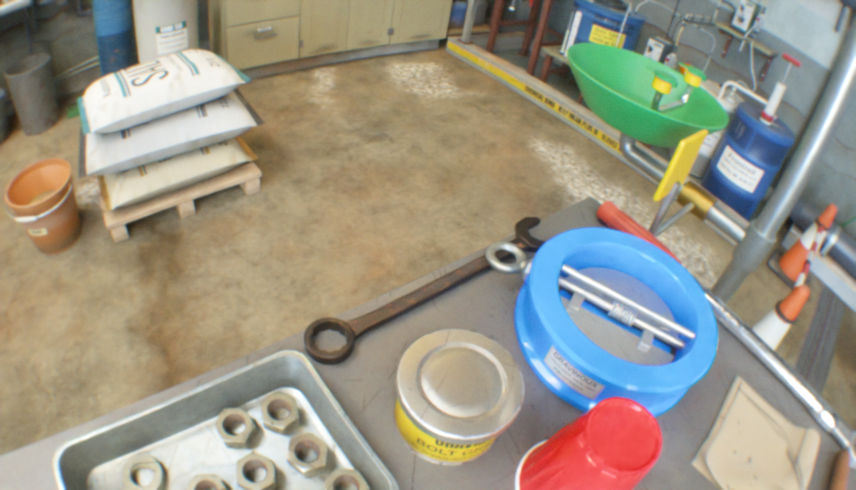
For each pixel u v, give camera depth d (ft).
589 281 1.515
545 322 1.347
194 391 1.071
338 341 1.424
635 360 1.394
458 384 1.133
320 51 8.800
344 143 7.115
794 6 6.240
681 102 2.431
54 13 6.293
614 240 1.680
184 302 4.489
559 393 1.359
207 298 4.587
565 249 1.599
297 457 1.063
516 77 9.380
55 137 6.293
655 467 1.205
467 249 5.748
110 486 0.912
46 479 0.859
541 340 1.407
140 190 4.860
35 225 4.138
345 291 4.979
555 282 1.471
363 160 6.841
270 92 8.100
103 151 4.329
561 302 1.410
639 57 2.772
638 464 0.885
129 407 1.107
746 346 1.592
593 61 2.715
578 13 8.381
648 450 0.913
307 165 6.563
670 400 1.347
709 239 6.743
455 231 5.963
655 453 0.895
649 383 1.212
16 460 0.858
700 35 8.156
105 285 4.414
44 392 3.304
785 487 1.068
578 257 1.649
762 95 7.511
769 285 6.113
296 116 7.551
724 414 1.348
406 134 7.565
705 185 7.466
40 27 6.237
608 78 2.770
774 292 6.003
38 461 0.887
